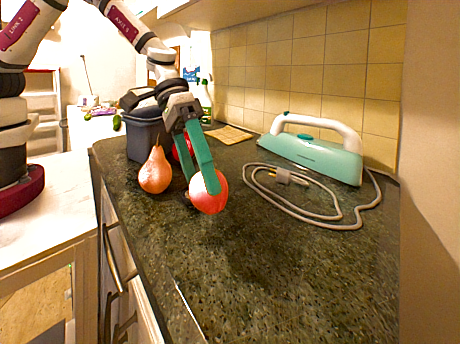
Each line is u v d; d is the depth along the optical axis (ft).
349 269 0.742
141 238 0.875
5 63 1.187
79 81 5.357
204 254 0.787
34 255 0.946
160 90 0.949
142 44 1.095
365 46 1.568
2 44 1.157
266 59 2.326
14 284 0.909
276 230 0.919
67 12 5.082
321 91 1.835
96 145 1.965
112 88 5.982
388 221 1.016
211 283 0.679
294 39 2.046
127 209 1.058
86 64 5.453
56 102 4.712
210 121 2.687
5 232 1.067
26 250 0.964
